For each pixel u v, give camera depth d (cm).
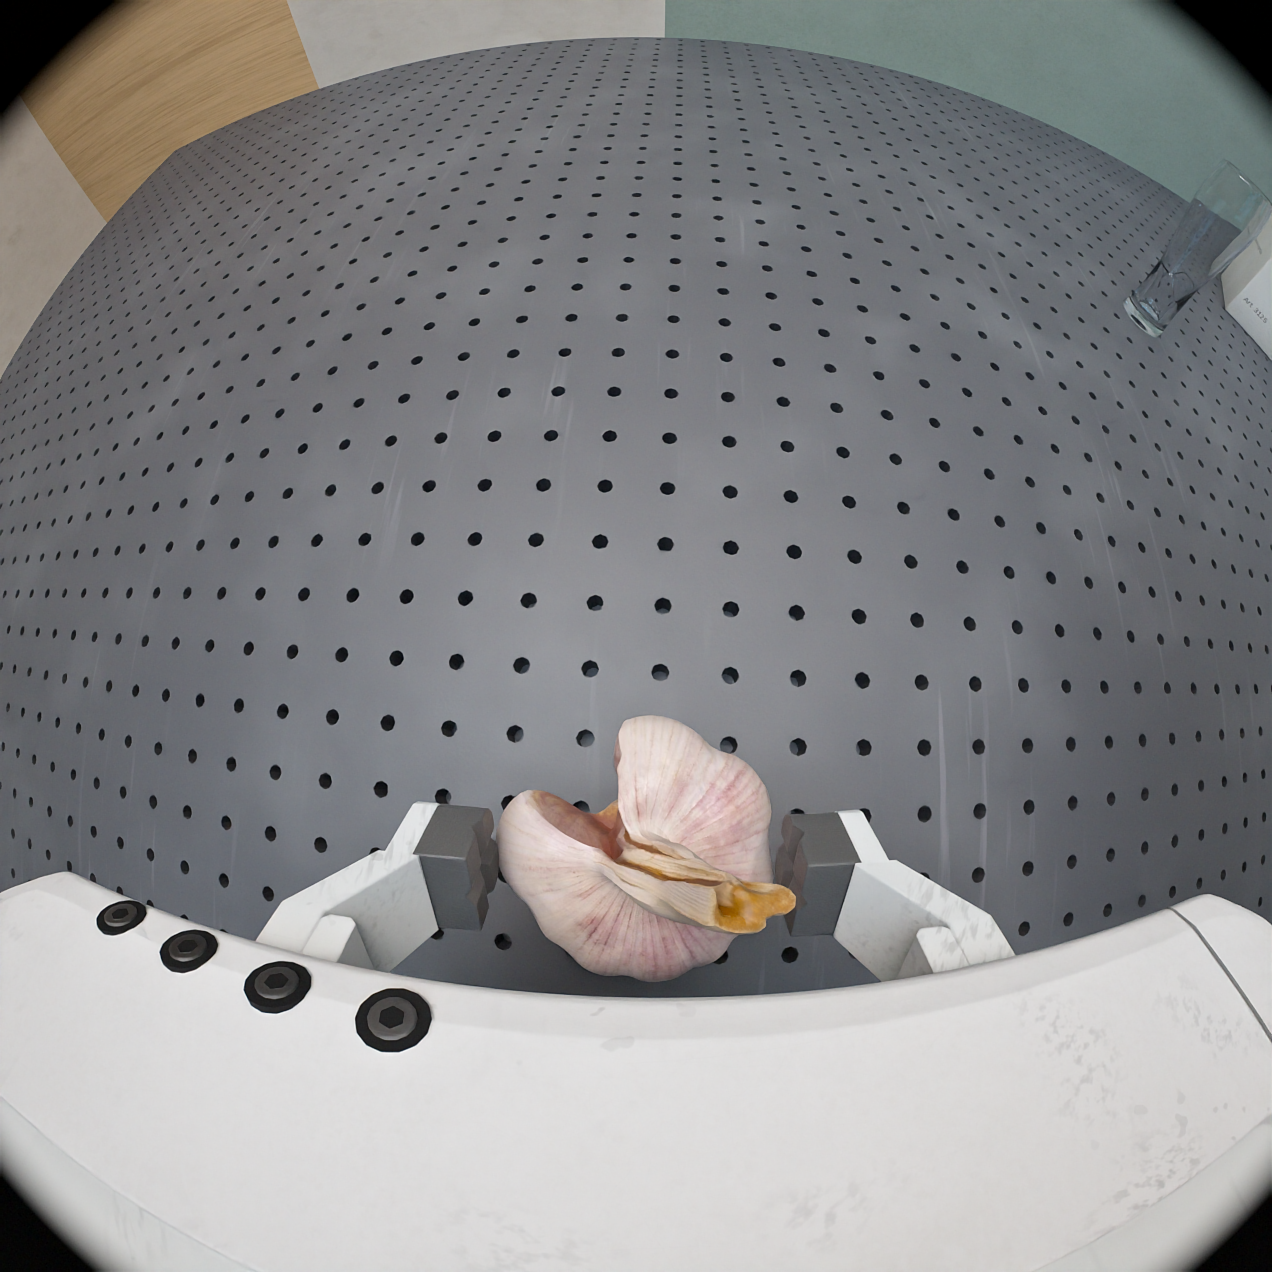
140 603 21.1
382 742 19.5
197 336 26.1
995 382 24.0
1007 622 20.6
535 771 19.2
